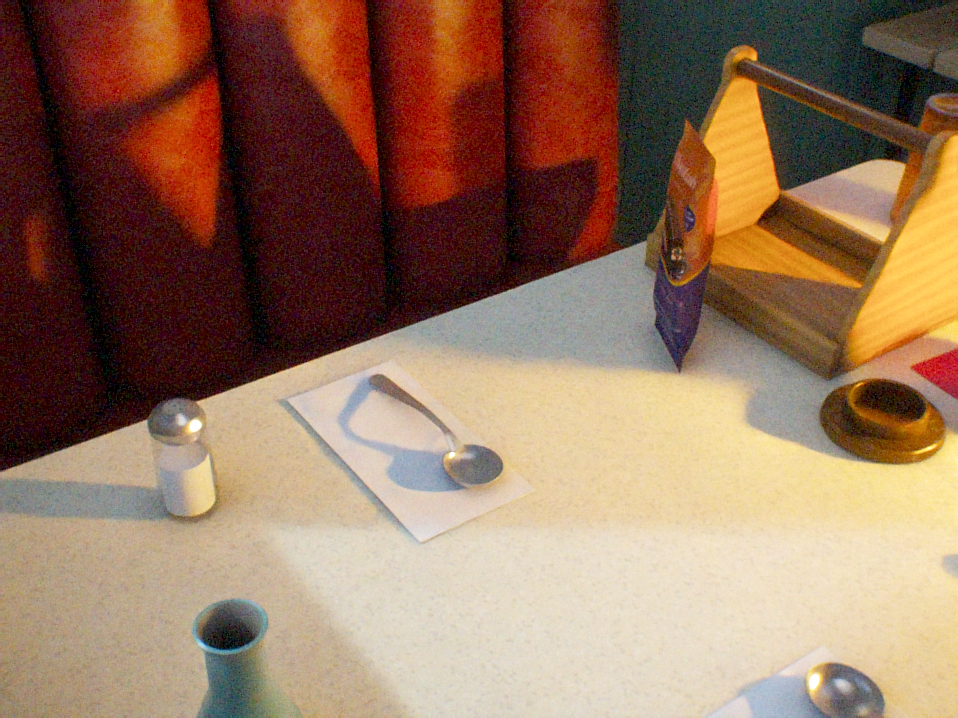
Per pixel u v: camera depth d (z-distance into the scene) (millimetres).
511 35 1564
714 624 778
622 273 1141
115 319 1402
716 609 789
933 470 906
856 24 2117
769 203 1204
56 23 1222
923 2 2195
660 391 987
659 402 974
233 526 852
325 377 1001
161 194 1334
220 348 1454
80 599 794
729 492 884
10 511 864
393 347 1037
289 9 1337
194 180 1352
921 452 907
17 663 749
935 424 933
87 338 1380
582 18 1568
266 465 907
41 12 1217
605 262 1158
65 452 919
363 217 1501
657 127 1956
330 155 1434
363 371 1004
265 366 1517
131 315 1391
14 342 1303
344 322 1540
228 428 944
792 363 1020
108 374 1473
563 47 1573
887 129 964
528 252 1723
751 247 1167
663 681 740
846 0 2070
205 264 1399
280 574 813
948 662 753
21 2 1230
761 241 1177
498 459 897
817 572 817
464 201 1574
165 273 1376
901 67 2253
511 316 1079
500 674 744
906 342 1042
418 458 911
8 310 1286
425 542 840
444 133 1519
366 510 866
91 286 1400
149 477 895
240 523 855
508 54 1582
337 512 865
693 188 919
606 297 1106
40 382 1338
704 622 780
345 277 1513
